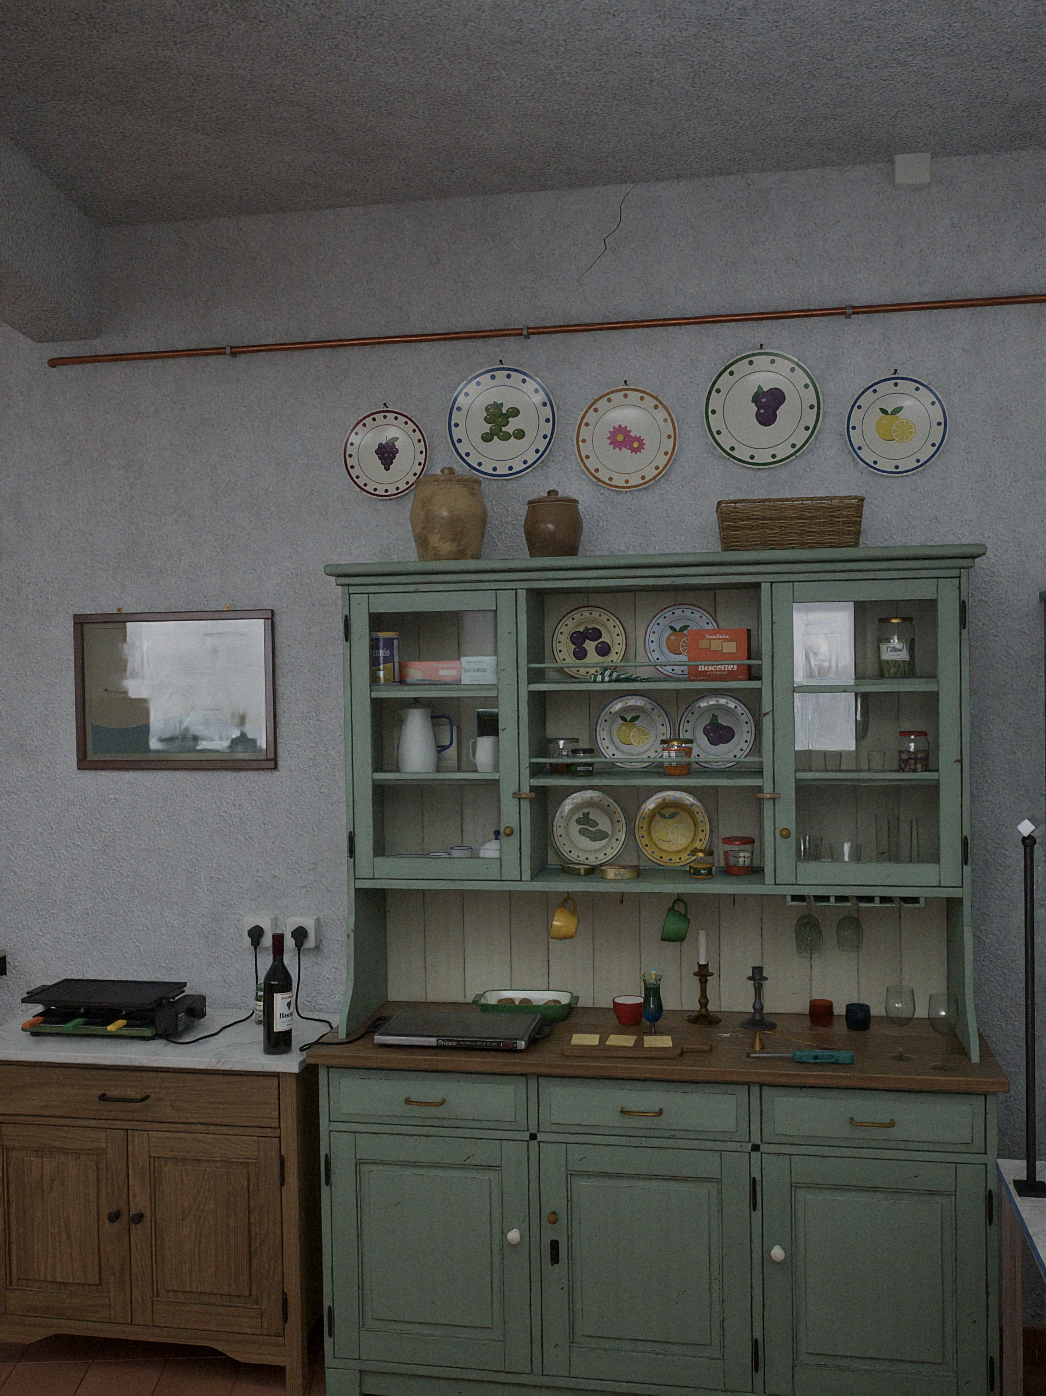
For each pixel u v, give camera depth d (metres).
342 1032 3.312
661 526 3.526
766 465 3.445
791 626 3.175
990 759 3.387
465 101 2.984
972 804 3.398
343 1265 3.238
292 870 3.744
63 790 3.868
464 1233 3.184
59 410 3.837
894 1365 3.011
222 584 3.759
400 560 3.661
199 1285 3.347
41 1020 3.474
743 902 3.489
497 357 3.595
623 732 3.520
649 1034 3.248
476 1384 3.197
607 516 3.551
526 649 3.298
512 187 3.529
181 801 3.800
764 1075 3.003
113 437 3.808
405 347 3.642
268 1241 3.305
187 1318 3.351
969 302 3.323
